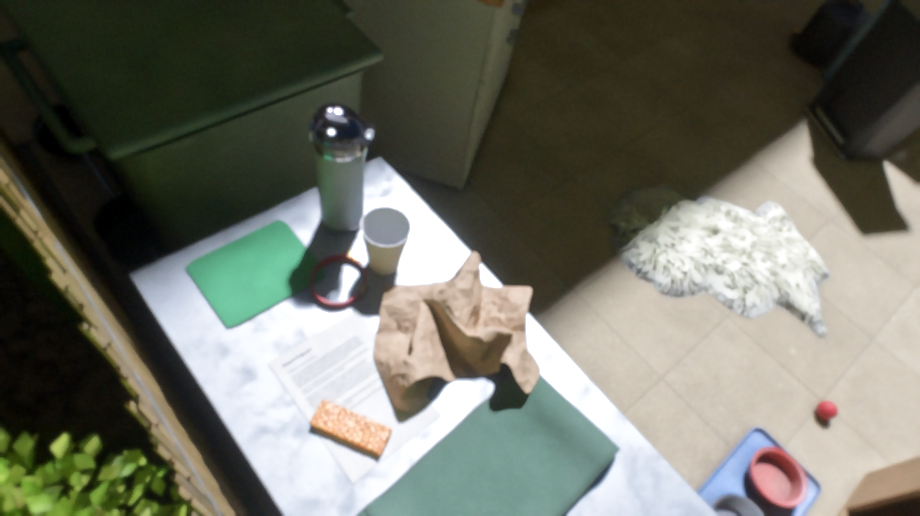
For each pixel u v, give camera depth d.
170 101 1.025
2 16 1.720
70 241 1.125
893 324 2.199
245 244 1.025
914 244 2.459
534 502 0.850
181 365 1.679
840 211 2.501
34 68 1.874
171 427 0.716
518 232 2.152
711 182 2.471
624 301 2.057
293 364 0.922
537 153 2.399
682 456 1.774
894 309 2.241
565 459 0.890
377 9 1.695
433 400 0.928
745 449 1.814
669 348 1.980
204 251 1.009
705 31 3.114
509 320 1.000
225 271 0.989
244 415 0.868
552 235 2.170
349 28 1.217
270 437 0.856
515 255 2.091
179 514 0.933
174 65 1.075
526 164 2.353
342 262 1.042
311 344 0.945
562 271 2.086
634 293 2.084
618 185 2.372
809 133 2.767
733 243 2.219
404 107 1.965
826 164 2.659
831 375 2.027
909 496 1.516
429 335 0.945
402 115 1.997
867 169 2.685
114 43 1.080
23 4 1.096
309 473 0.838
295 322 0.963
